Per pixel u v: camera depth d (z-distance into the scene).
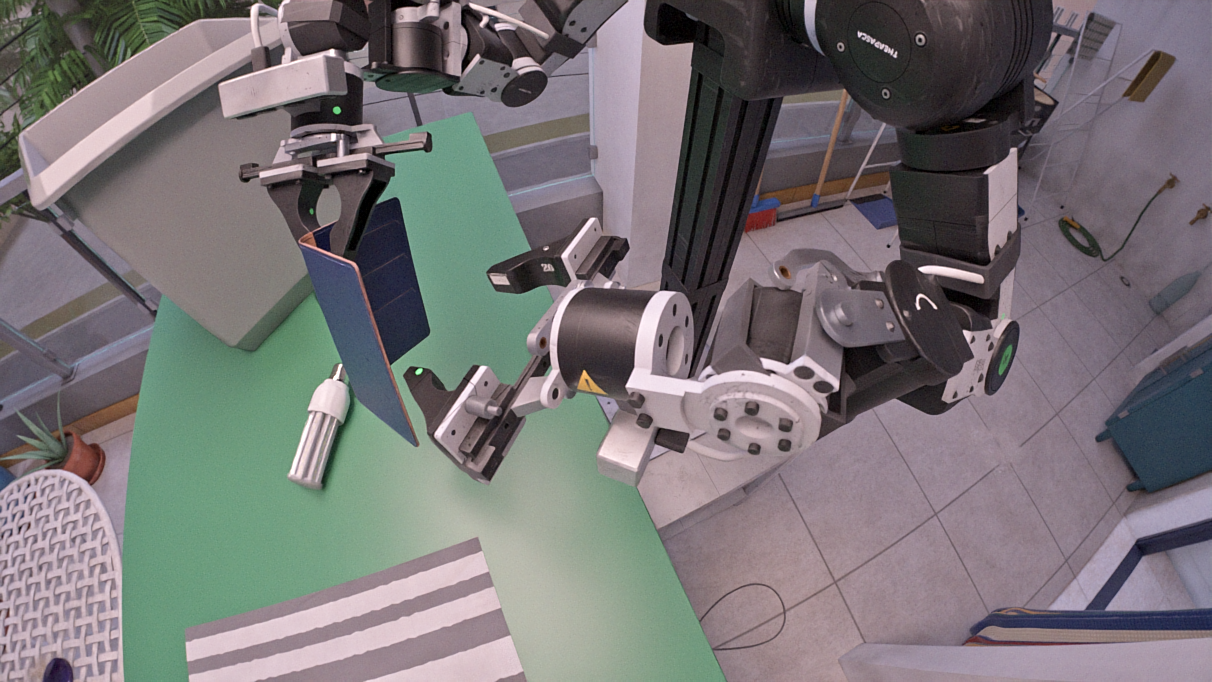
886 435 1.292
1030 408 1.332
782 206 1.842
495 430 0.208
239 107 0.219
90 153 0.248
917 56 0.157
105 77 0.356
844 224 1.800
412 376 0.247
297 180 0.274
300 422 0.504
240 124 0.379
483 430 0.202
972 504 1.160
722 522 1.166
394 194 0.732
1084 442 1.250
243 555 0.413
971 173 0.190
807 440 0.171
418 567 0.423
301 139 0.271
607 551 0.439
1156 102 1.324
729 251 0.506
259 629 0.372
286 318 0.590
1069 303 1.625
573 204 1.456
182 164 0.342
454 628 0.393
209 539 0.418
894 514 1.159
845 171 1.806
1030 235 1.873
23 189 0.605
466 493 0.468
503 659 0.380
